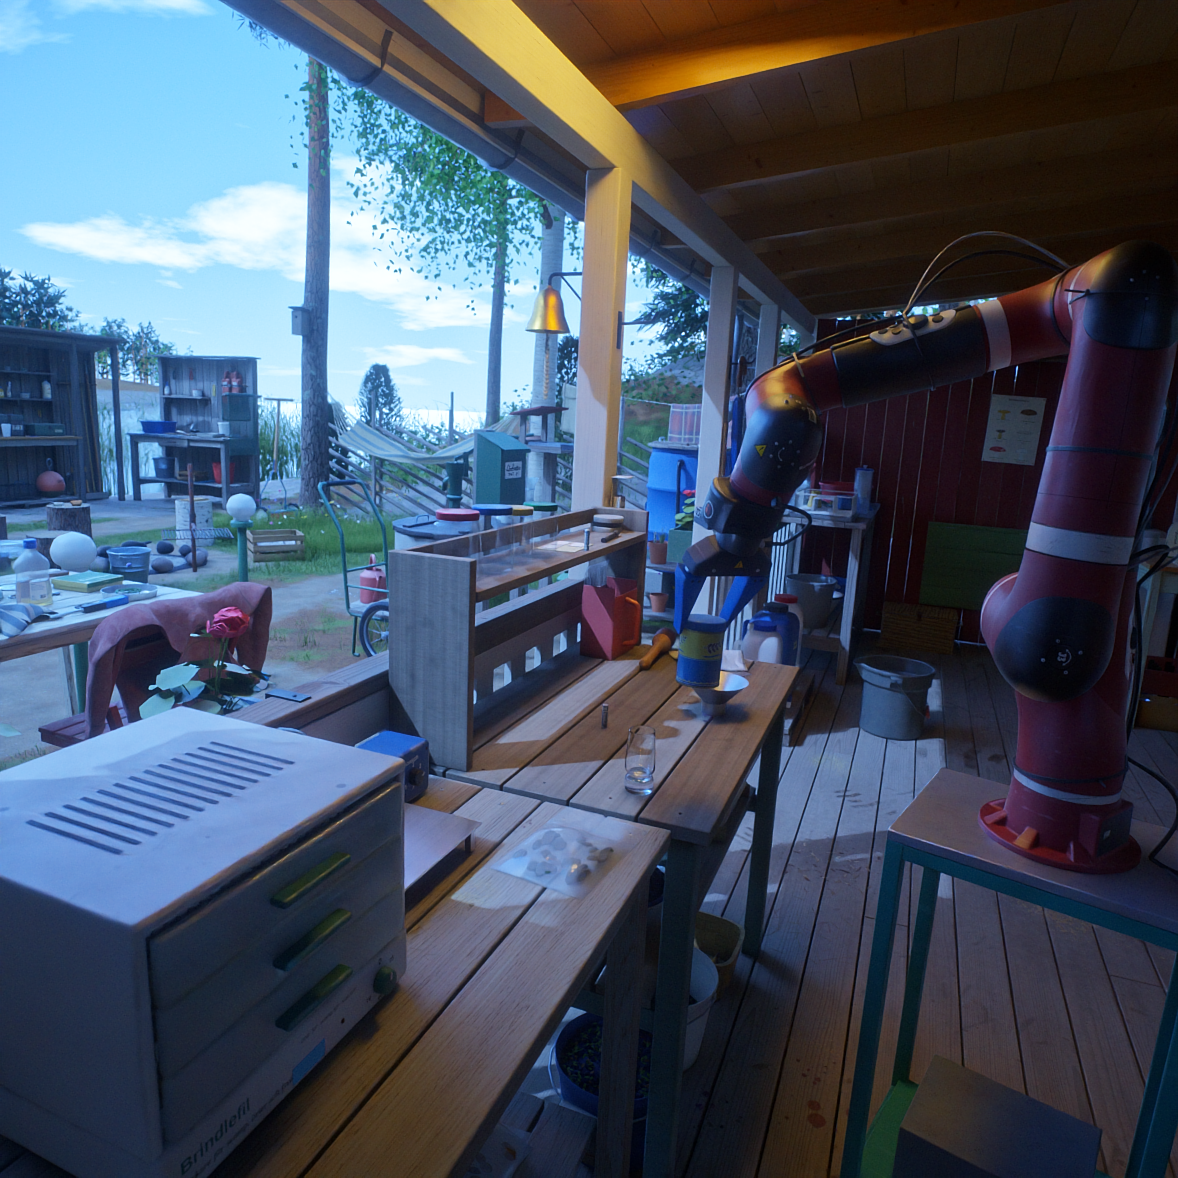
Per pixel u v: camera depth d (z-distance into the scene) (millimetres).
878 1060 1760
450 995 805
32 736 3182
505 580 1367
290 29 1514
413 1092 685
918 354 1067
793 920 2258
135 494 10507
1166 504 4846
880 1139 1380
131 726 813
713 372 3224
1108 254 891
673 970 1233
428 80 1865
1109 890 1049
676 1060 1259
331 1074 699
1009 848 1142
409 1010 780
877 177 2976
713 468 3286
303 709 1162
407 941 883
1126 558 909
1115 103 2199
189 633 2053
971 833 1186
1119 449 877
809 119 2395
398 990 807
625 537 1930
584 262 2029
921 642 5123
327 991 666
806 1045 1795
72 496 9957
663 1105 1280
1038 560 937
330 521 8823
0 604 2110
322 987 669
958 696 4279
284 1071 652
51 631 2088
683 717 1604
